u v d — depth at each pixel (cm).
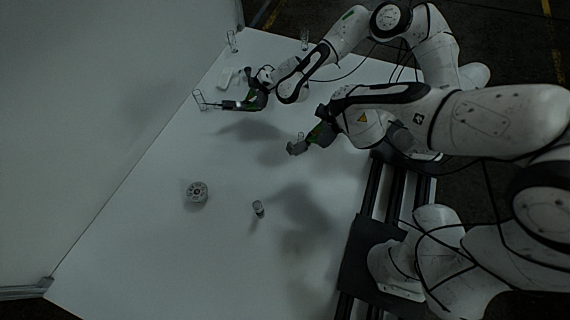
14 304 155.5
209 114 121.2
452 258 49.2
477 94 34.7
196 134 115.6
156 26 94.4
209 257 89.5
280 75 94.8
